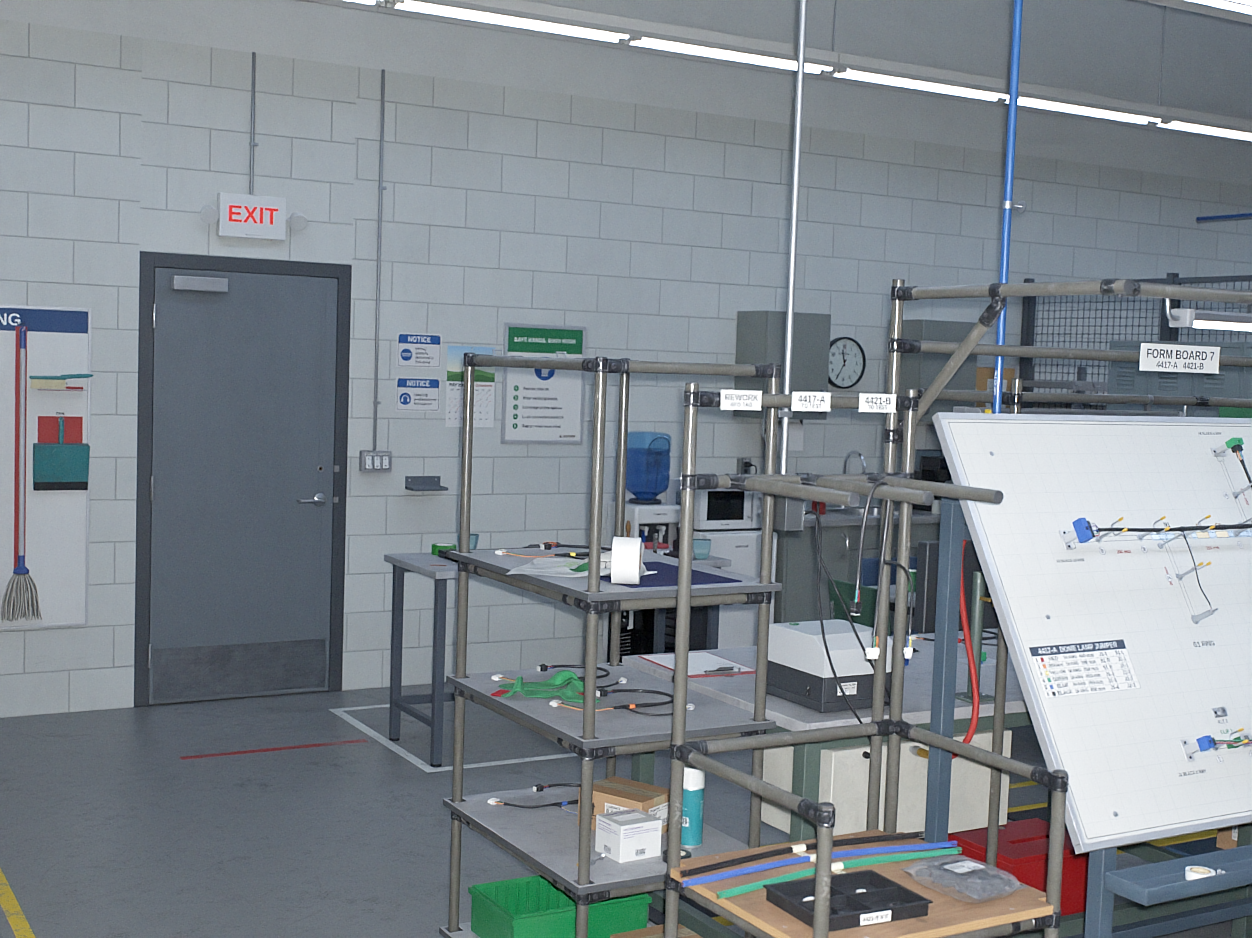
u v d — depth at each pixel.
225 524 7.643
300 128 7.674
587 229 8.523
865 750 3.864
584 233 8.516
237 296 7.583
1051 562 3.473
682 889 3.154
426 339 8.095
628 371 3.518
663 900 4.378
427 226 8.051
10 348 7.065
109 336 7.295
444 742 7.026
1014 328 10.167
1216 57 11.039
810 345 8.936
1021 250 10.143
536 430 8.457
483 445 8.311
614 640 4.394
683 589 3.159
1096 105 8.816
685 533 3.151
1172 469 3.816
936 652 3.676
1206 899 4.594
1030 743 7.404
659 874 3.645
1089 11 10.386
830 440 9.480
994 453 3.545
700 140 8.842
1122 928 4.060
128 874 5.130
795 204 3.713
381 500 8.044
